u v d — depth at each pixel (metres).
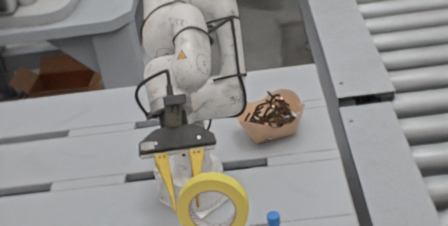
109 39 2.627
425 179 1.795
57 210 1.592
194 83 1.212
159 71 1.163
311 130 1.729
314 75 1.959
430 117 2.027
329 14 2.617
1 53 3.691
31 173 1.733
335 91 2.145
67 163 1.749
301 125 1.754
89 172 1.703
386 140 1.932
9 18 2.580
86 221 1.544
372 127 1.995
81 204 1.599
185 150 1.218
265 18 4.203
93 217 1.553
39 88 3.502
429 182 1.782
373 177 1.803
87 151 1.784
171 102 1.142
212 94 1.396
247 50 3.876
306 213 1.469
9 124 1.954
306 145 1.678
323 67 2.766
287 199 1.516
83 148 1.798
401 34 2.493
